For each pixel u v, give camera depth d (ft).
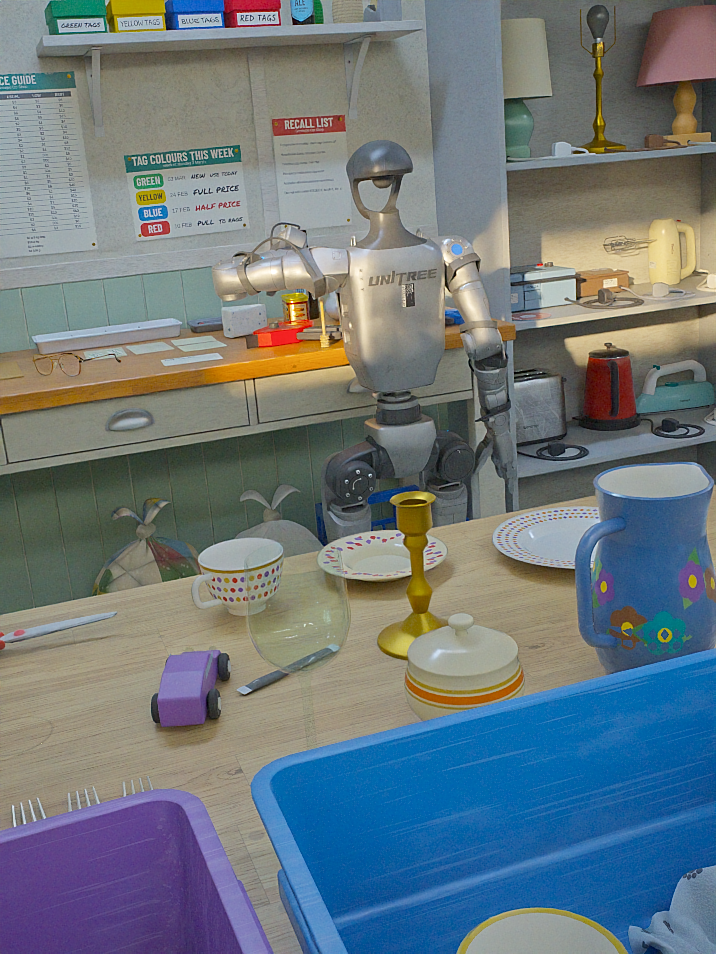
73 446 7.211
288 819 1.998
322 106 9.062
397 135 9.347
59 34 7.689
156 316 9.011
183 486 9.462
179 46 8.256
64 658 3.345
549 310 9.320
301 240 7.112
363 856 2.074
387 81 9.198
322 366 7.558
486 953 1.626
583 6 9.603
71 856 1.883
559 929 1.638
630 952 1.936
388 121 9.289
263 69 8.802
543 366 10.383
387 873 2.096
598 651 2.913
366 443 7.225
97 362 7.802
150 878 1.941
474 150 8.717
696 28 9.209
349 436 9.888
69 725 2.934
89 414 7.194
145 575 8.179
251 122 8.894
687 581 2.736
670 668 2.239
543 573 3.697
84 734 2.880
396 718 2.832
